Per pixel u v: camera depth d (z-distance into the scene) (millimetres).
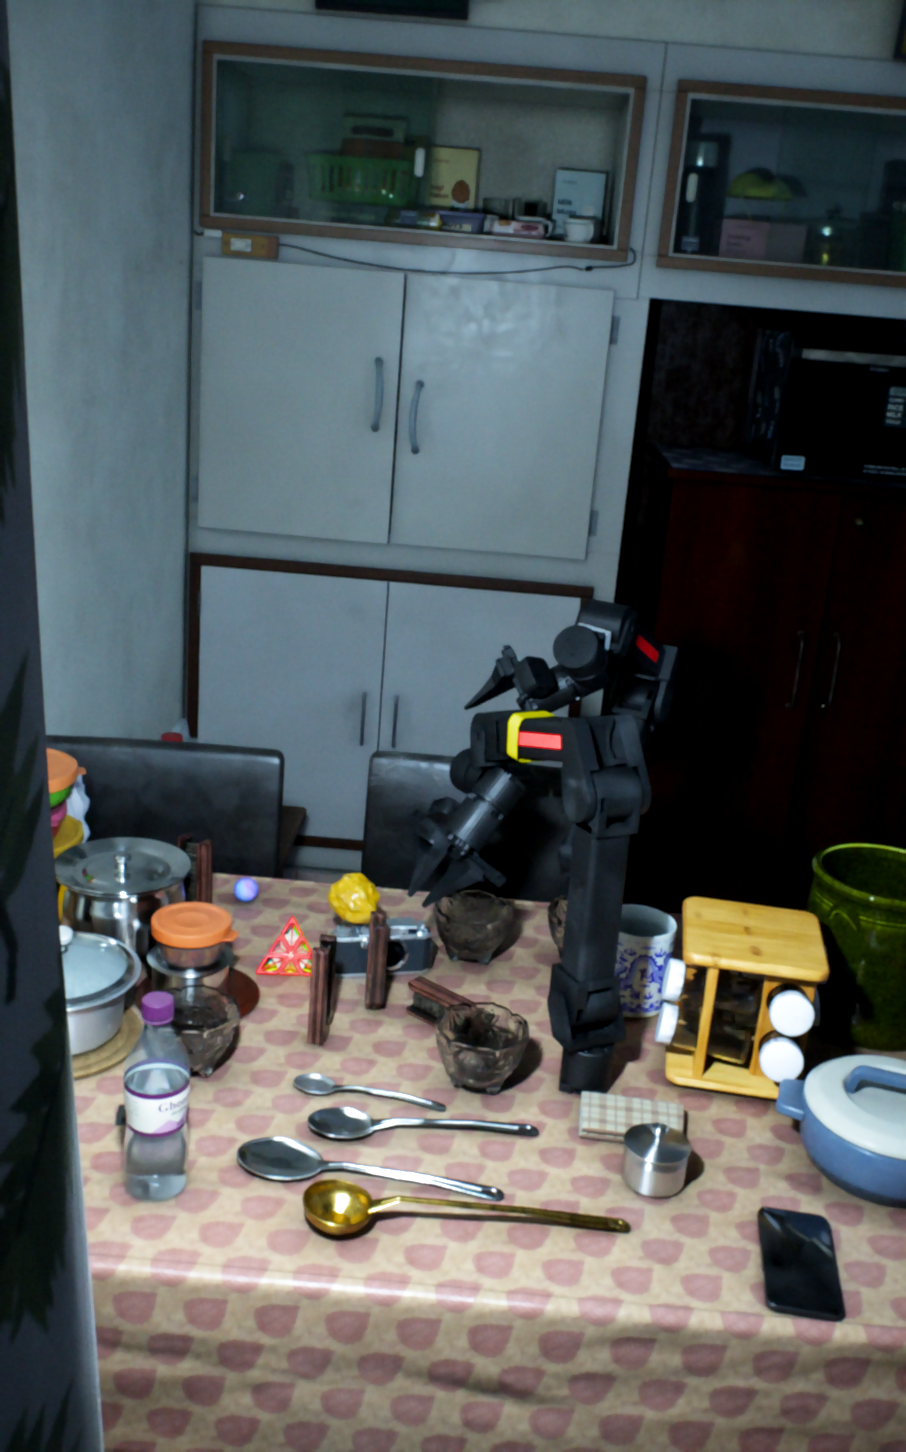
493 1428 1351
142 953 1812
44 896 543
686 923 1692
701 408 3758
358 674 3559
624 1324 1306
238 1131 1527
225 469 3401
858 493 3189
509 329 3272
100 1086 1587
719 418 3765
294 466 3386
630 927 1892
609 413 3342
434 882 2245
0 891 510
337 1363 1333
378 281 3235
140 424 2937
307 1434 1364
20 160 2105
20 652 505
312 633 3529
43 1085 558
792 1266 1373
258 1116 1556
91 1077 1603
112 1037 1672
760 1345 1307
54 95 2229
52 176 2253
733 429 3773
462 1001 1738
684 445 3792
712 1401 1330
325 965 1670
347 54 3096
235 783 2183
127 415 2829
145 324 2906
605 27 3081
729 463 3365
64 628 2531
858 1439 1338
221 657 3559
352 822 3692
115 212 2621
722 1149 1566
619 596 3933
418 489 3401
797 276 3209
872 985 1772
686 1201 1472
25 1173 553
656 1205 1462
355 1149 1512
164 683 3372
